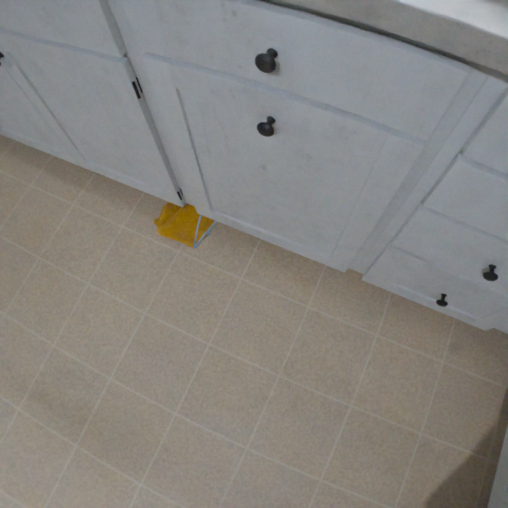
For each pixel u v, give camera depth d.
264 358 1.078
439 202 0.599
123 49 0.602
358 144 0.565
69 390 1.039
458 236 0.659
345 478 0.948
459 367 1.056
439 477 0.939
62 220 1.253
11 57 0.748
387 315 1.121
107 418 1.010
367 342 1.091
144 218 1.252
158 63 0.582
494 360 1.060
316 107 0.534
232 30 0.462
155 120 0.790
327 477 0.950
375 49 0.402
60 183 1.312
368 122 0.524
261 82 0.532
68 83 0.766
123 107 0.754
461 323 1.106
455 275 0.793
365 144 0.558
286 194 0.821
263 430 1.001
